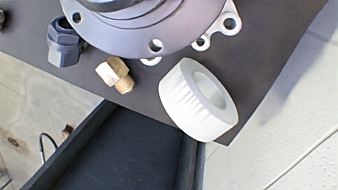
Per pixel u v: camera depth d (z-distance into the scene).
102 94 0.229
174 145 0.650
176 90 0.142
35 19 0.189
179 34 0.069
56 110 1.682
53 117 1.745
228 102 0.172
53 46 0.158
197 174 0.519
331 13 0.240
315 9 0.140
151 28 0.069
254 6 0.150
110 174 0.477
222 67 0.187
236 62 0.182
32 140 2.075
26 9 0.184
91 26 0.072
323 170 0.166
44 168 0.320
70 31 0.157
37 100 1.670
